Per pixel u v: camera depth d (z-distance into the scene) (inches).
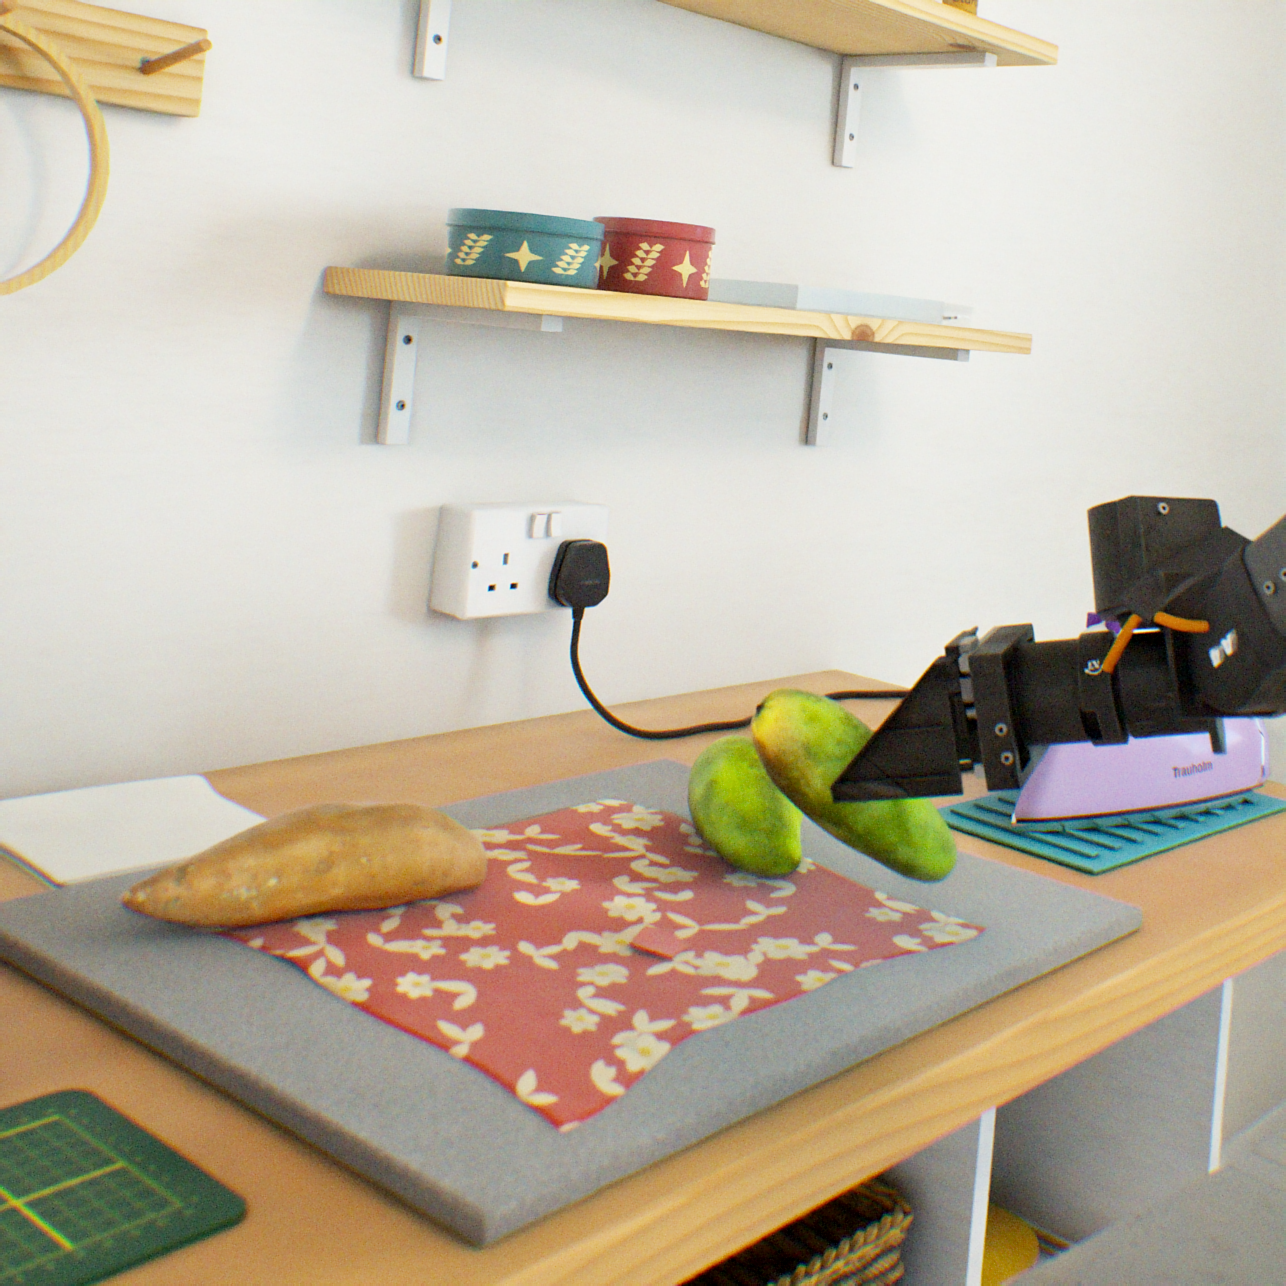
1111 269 83.65
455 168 52.07
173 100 43.97
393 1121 27.00
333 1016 30.61
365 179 49.56
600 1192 26.39
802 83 64.60
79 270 43.10
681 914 37.22
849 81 65.98
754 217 62.88
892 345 63.64
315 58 48.05
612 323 57.55
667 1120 27.81
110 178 43.60
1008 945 37.22
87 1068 29.02
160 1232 24.15
